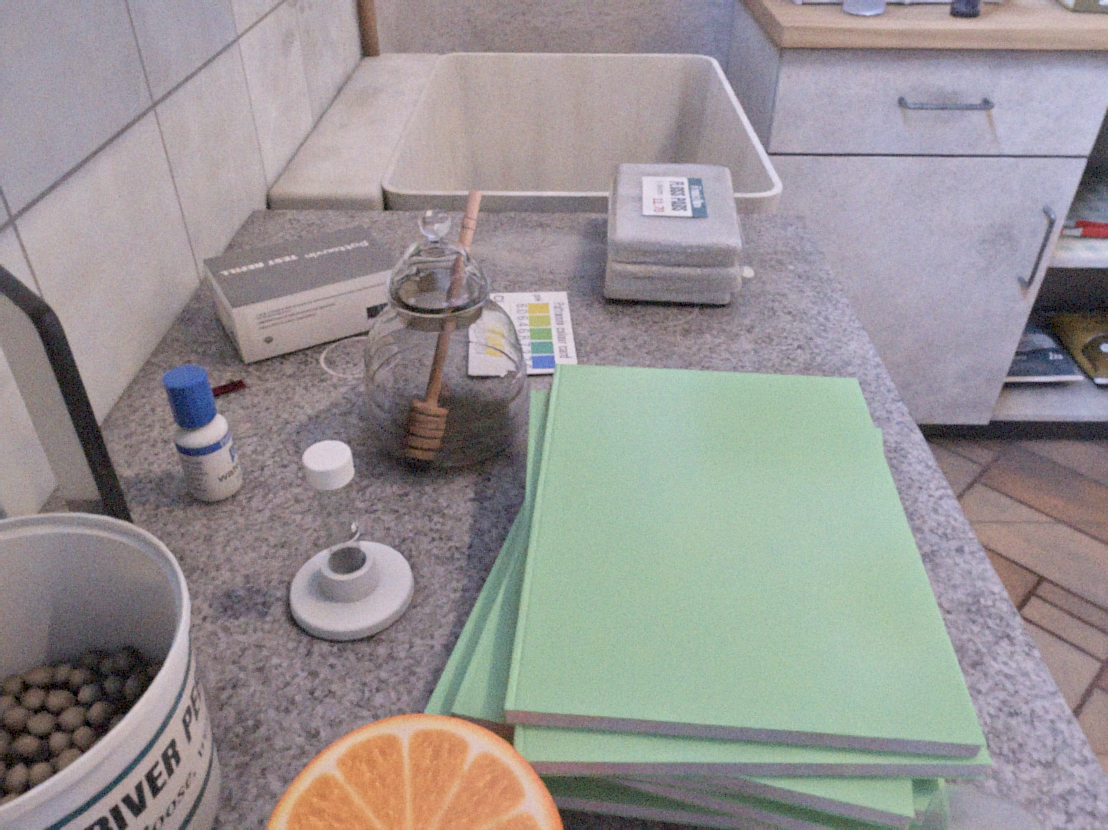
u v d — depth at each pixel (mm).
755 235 785
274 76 893
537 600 354
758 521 392
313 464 380
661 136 1351
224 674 400
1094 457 1891
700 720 309
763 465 424
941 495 502
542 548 378
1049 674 403
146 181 619
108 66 566
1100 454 1899
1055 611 1541
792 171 1521
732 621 346
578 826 343
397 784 279
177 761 299
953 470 1853
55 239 508
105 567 340
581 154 1367
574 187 1396
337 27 1140
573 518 393
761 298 690
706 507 399
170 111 656
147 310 623
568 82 1309
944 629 343
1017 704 389
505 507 492
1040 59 1407
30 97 483
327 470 378
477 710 333
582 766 310
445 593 440
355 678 399
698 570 368
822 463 425
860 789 308
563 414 457
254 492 501
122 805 276
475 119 1340
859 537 384
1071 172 1518
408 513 488
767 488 410
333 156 941
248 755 367
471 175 1387
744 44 1699
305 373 601
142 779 280
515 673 325
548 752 309
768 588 360
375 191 865
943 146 1493
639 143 1357
